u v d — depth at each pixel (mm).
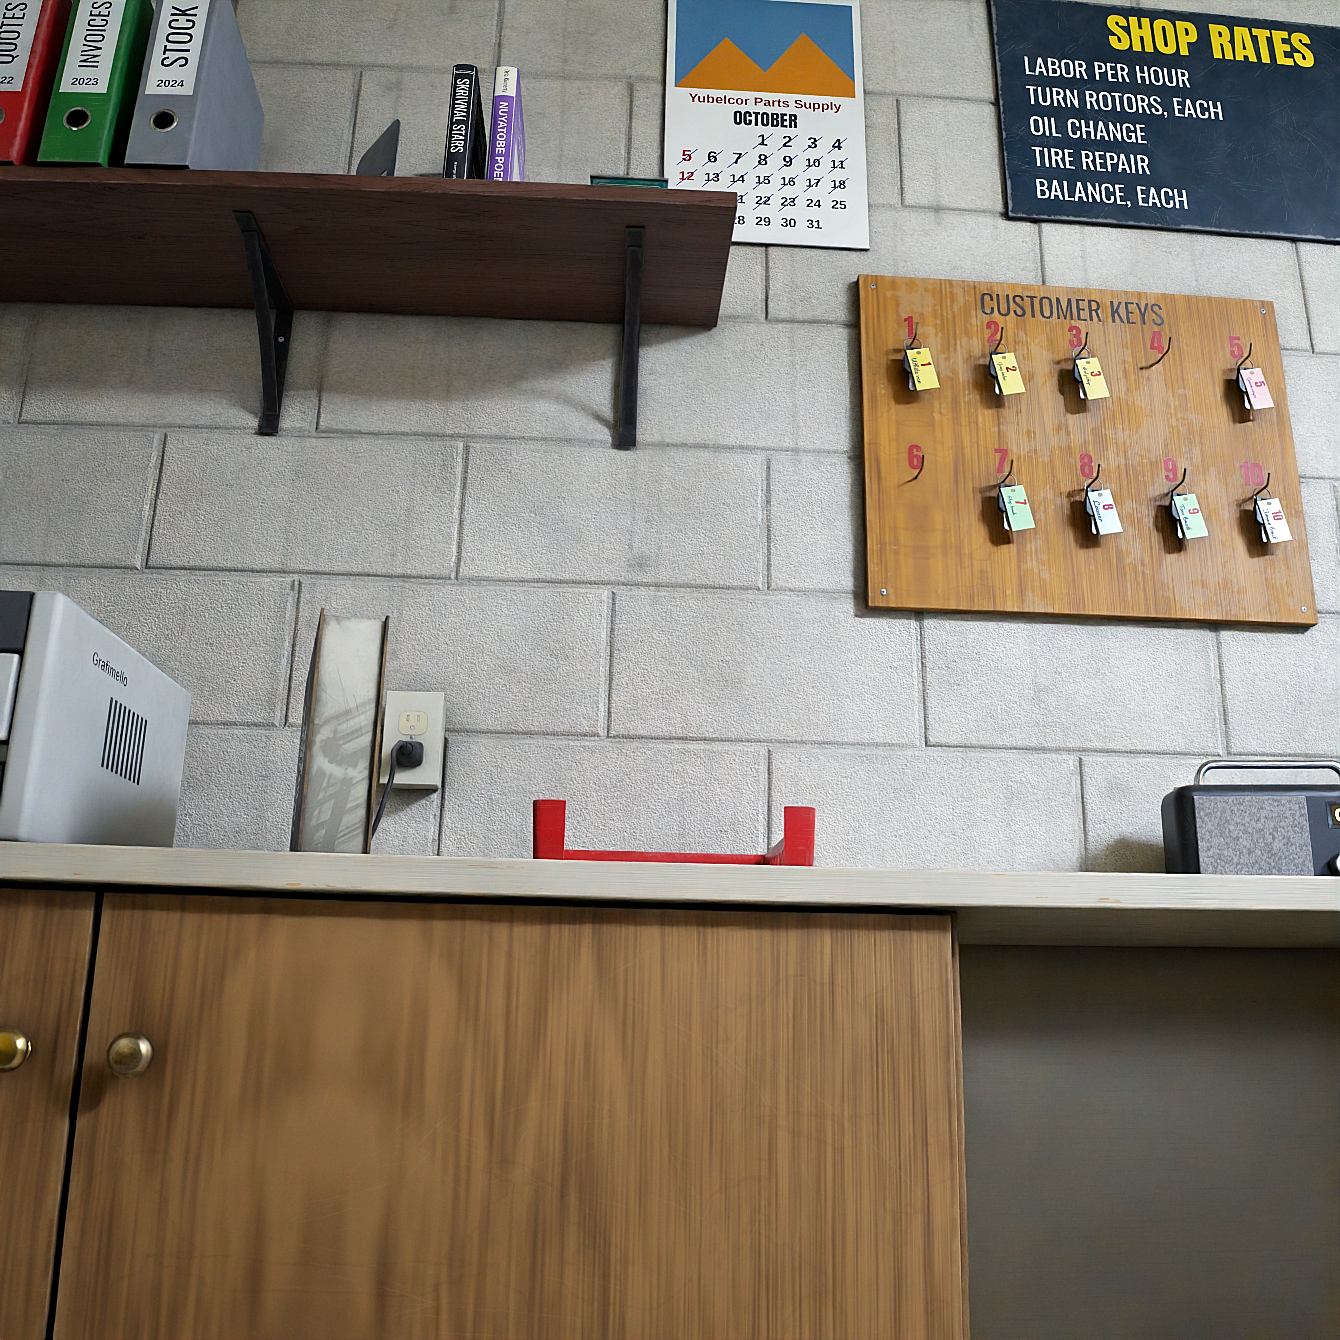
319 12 1809
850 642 1586
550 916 977
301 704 1524
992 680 1582
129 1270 889
